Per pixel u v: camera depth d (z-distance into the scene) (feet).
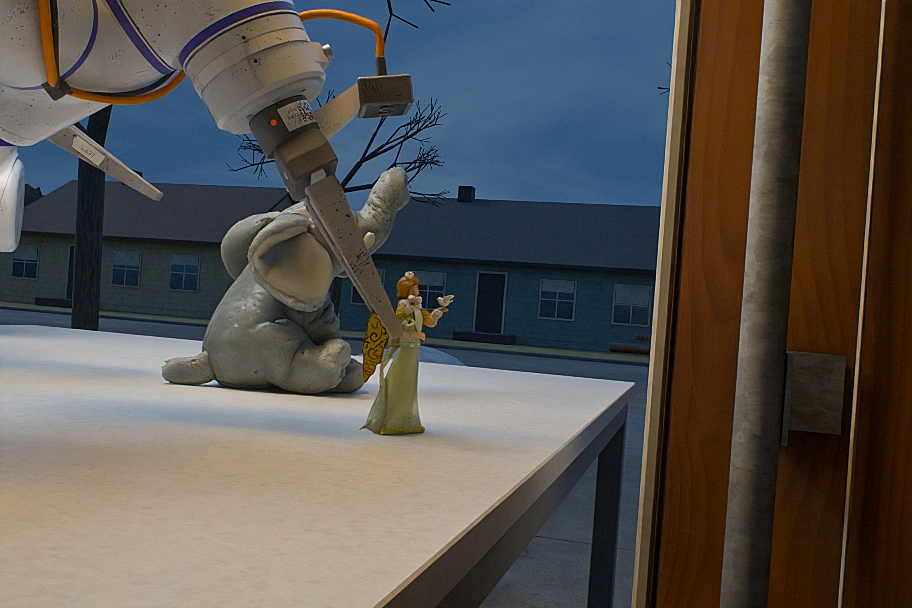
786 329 1.498
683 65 1.853
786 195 1.485
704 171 1.834
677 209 1.854
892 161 1.737
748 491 1.488
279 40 2.034
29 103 2.056
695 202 1.837
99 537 1.114
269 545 1.137
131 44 2.039
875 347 1.736
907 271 1.724
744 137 1.814
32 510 1.219
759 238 1.495
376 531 1.248
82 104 2.121
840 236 1.759
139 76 2.124
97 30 1.954
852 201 1.755
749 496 1.488
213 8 1.990
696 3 1.909
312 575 1.027
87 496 1.323
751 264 1.508
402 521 1.317
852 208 1.755
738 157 1.816
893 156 1.737
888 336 1.730
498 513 1.510
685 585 1.821
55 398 2.391
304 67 2.066
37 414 2.085
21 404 2.229
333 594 0.966
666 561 1.833
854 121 1.758
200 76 2.056
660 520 1.900
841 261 1.757
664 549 1.834
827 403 1.745
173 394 2.686
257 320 2.910
